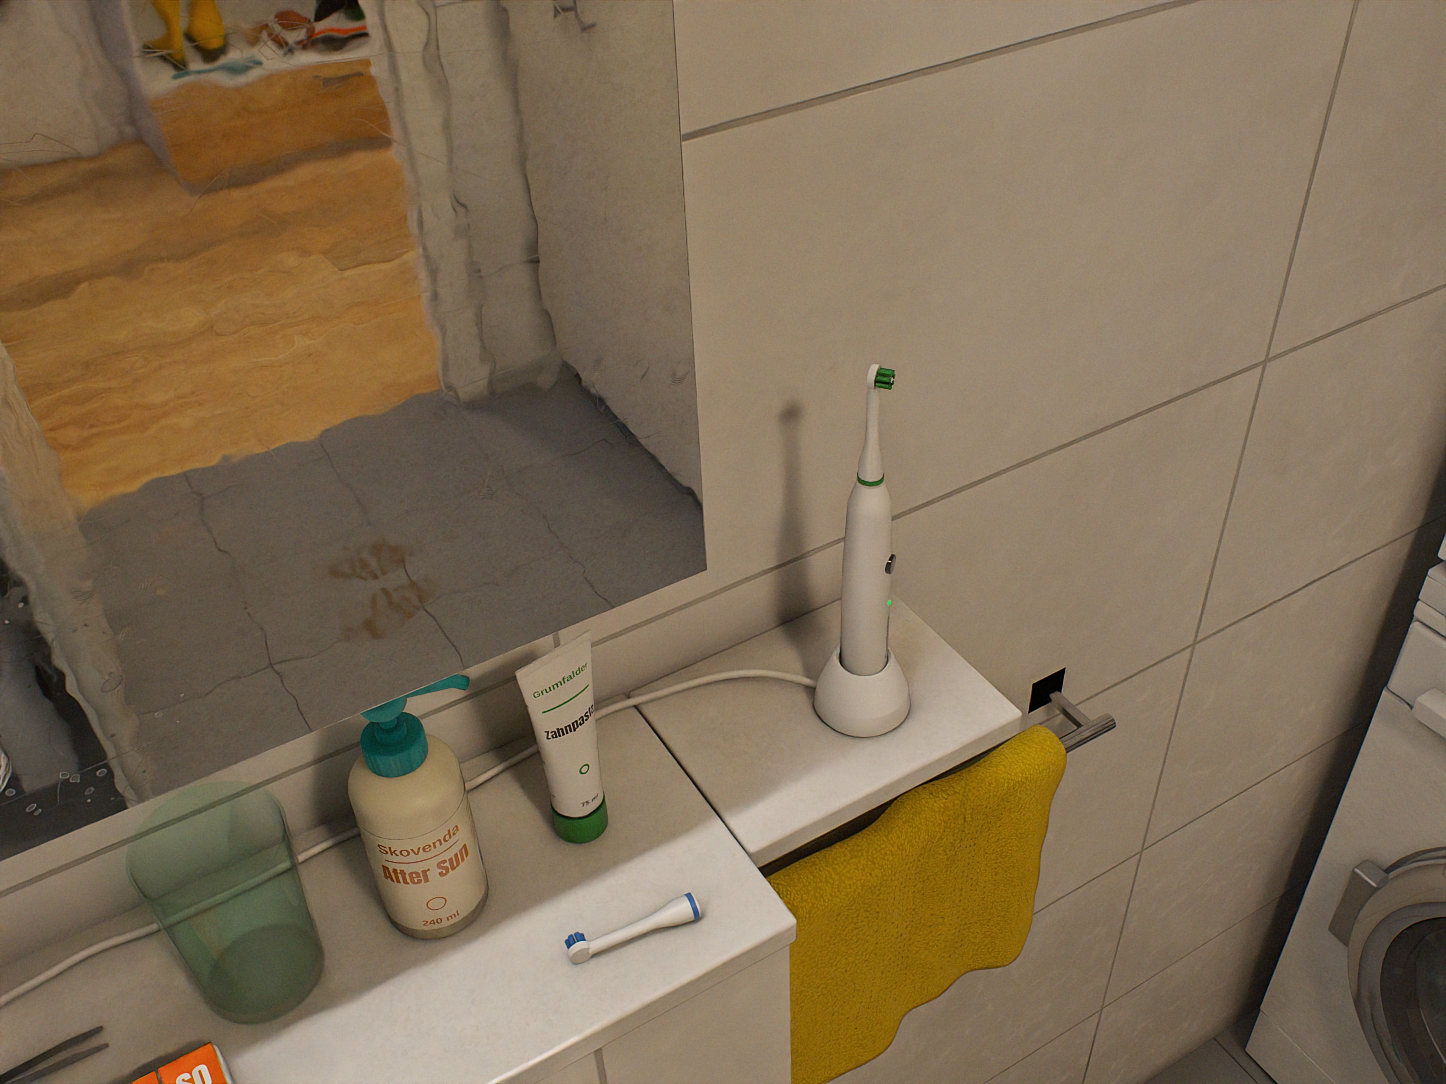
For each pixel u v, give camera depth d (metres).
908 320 0.811
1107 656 1.157
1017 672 1.094
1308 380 1.084
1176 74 0.816
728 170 0.686
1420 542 1.362
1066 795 1.258
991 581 1.005
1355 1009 1.565
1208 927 1.647
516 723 0.824
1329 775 1.582
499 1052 0.670
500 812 0.787
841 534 0.886
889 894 1.019
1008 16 0.725
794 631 0.896
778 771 0.803
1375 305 1.075
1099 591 1.093
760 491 0.825
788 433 0.810
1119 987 1.600
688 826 0.774
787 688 0.856
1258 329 1.008
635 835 0.771
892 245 0.772
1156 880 1.482
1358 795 1.500
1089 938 1.472
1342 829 1.541
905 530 0.919
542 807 0.789
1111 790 1.302
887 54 0.698
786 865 1.071
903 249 0.778
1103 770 1.270
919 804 1.025
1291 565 1.243
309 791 0.766
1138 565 1.102
